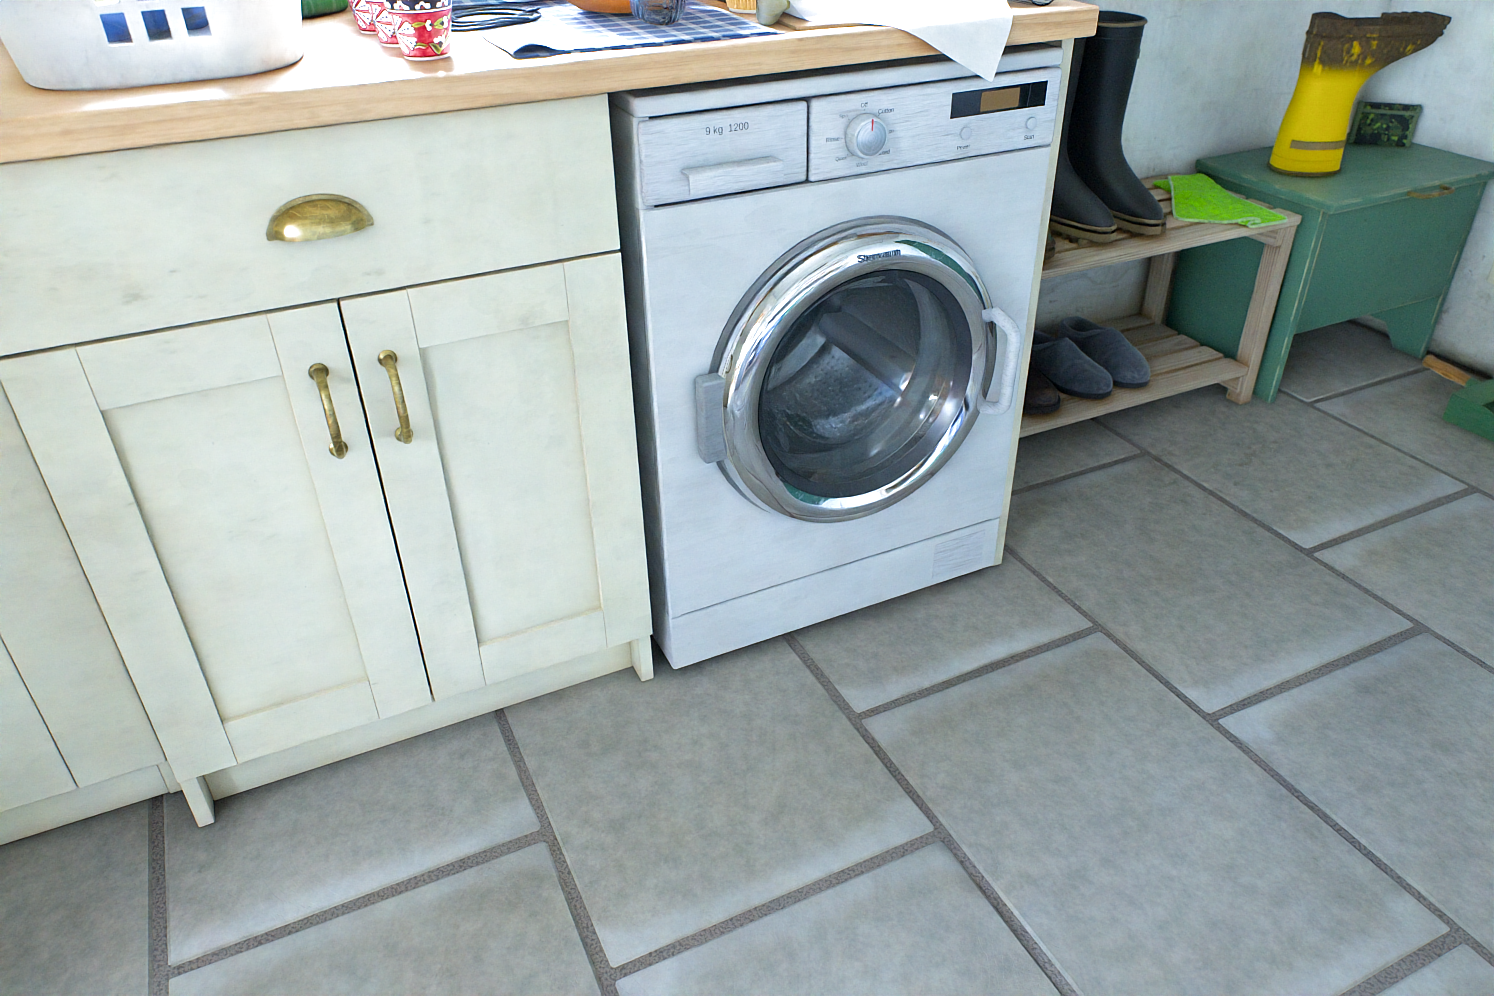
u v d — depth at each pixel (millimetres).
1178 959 1223
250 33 1037
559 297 1238
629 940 1254
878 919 1272
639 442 1482
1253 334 2259
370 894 1315
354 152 1067
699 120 1209
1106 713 1555
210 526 1197
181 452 1143
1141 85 2226
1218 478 2090
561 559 1430
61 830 1402
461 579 1367
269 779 1460
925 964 1221
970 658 1659
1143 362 2202
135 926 1279
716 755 1497
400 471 1257
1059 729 1530
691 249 1288
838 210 1352
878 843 1366
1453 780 1439
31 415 1054
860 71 1274
